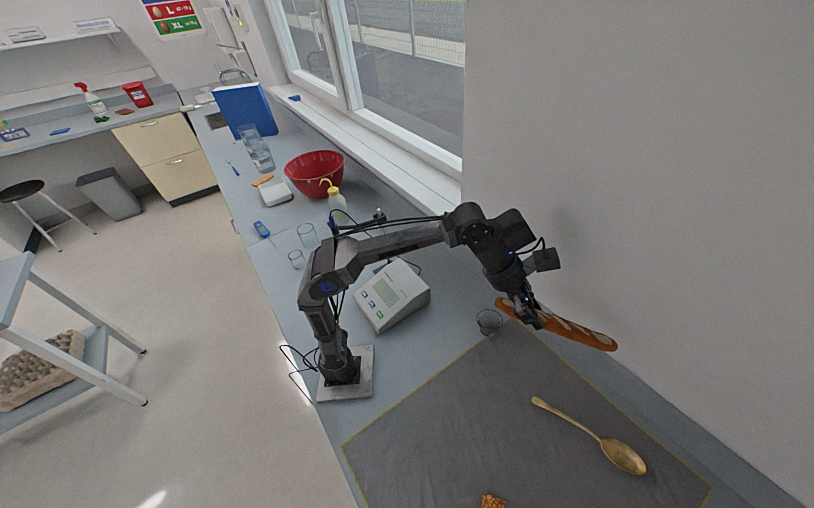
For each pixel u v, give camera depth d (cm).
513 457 67.5
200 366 188.6
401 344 89.5
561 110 56.6
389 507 63.1
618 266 61.5
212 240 278.4
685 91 41.2
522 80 60.3
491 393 77.5
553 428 70.9
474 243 52.8
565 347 83.8
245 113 199.2
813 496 50.9
